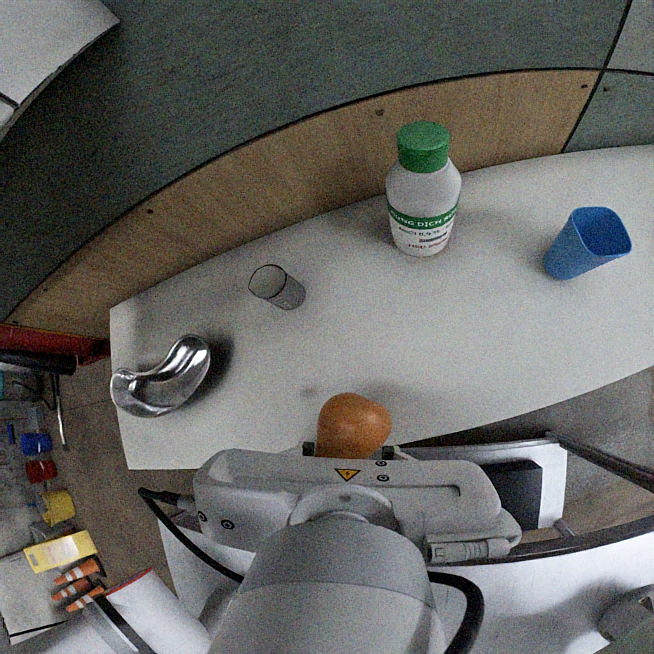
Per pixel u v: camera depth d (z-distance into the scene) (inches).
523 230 11.95
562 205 11.45
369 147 10.88
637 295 9.58
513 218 12.19
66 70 3.77
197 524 17.36
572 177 11.41
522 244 11.87
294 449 8.72
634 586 6.77
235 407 14.70
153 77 5.37
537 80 6.92
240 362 15.10
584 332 10.33
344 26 5.05
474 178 13.15
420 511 4.87
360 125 9.51
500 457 33.41
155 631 8.02
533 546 11.33
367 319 13.50
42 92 3.99
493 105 8.63
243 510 5.00
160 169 9.28
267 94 7.30
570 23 3.71
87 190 8.74
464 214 13.00
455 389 11.74
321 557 2.89
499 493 29.19
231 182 11.32
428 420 11.82
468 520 4.54
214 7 3.69
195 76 5.86
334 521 3.70
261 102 7.58
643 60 3.95
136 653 35.13
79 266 13.41
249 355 15.01
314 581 2.45
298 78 6.87
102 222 10.92
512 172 12.55
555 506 29.04
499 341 11.53
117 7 2.64
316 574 2.57
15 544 48.22
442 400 11.81
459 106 8.76
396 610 2.03
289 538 3.45
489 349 11.60
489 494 5.22
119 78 4.91
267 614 1.97
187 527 16.60
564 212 11.38
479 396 11.36
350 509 5.10
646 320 9.26
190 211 12.44
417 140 6.70
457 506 4.90
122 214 11.18
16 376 70.17
